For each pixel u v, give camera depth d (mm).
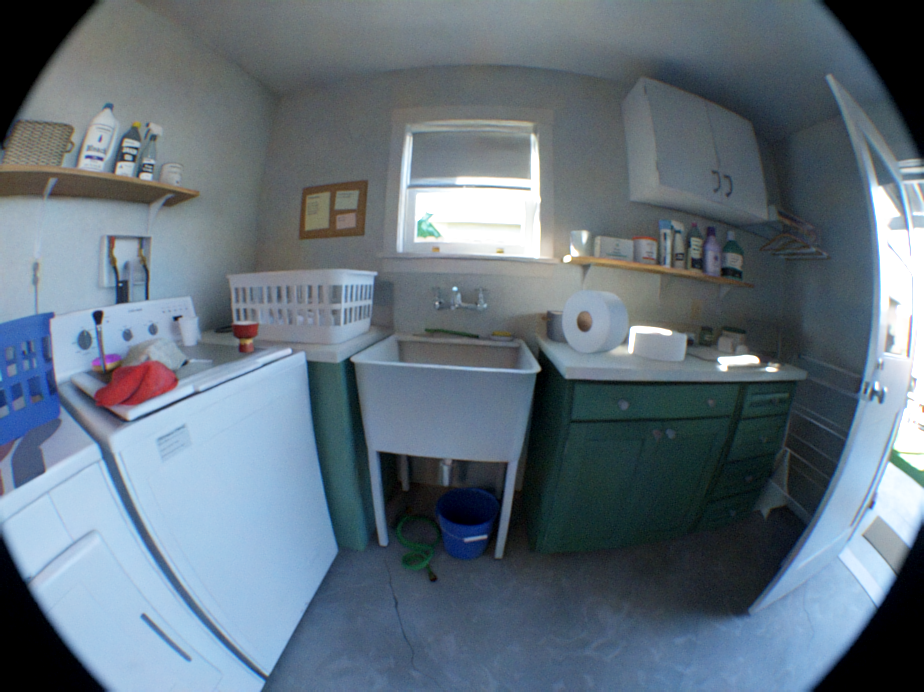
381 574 1007
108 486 220
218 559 436
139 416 329
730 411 869
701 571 825
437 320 1523
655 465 931
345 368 1014
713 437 901
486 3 766
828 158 586
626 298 1416
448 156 1390
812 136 647
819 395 910
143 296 804
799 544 412
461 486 1676
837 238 709
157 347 483
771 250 1135
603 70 1127
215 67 774
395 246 1461
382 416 1008
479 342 1421
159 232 837
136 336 642
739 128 883
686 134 951
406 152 1408
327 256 1517
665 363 919
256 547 582
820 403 892
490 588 966
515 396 948
